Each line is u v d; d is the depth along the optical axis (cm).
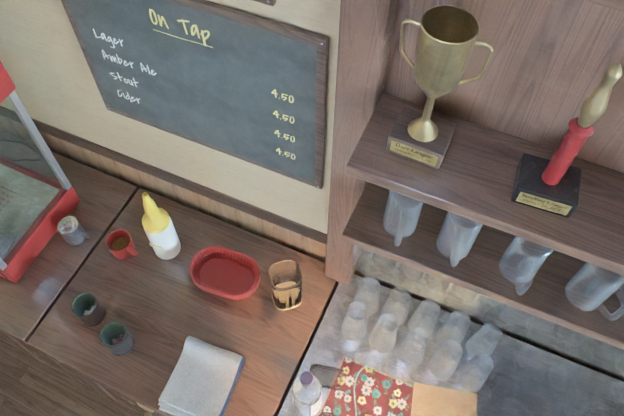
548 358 176.8
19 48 173.9
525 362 176.1
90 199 209.6
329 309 186.0
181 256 196.6
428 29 92.2
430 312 185.4
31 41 167.5
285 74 128.4
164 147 184.2
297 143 147.6
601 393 170.5
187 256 196.6
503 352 177.9
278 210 184.8
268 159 159.6
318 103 131.6
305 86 128.8
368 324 183.1
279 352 177.9
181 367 172.7
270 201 182.3
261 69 130.6
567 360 176.4
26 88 193.4
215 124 157.1
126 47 146.2
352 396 170.4
